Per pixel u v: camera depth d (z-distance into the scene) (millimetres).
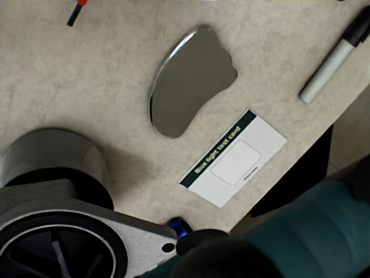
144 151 374
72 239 264
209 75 347
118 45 322
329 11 350
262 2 332
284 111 390
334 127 1616
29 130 338
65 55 315
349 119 1615
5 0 285
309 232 73
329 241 73
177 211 418
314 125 407
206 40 331
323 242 72
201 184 406
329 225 74
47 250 262
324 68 367
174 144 379
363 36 354
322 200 78
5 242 254
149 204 405
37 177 323
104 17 308
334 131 1626
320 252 72
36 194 283
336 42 367
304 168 1470
